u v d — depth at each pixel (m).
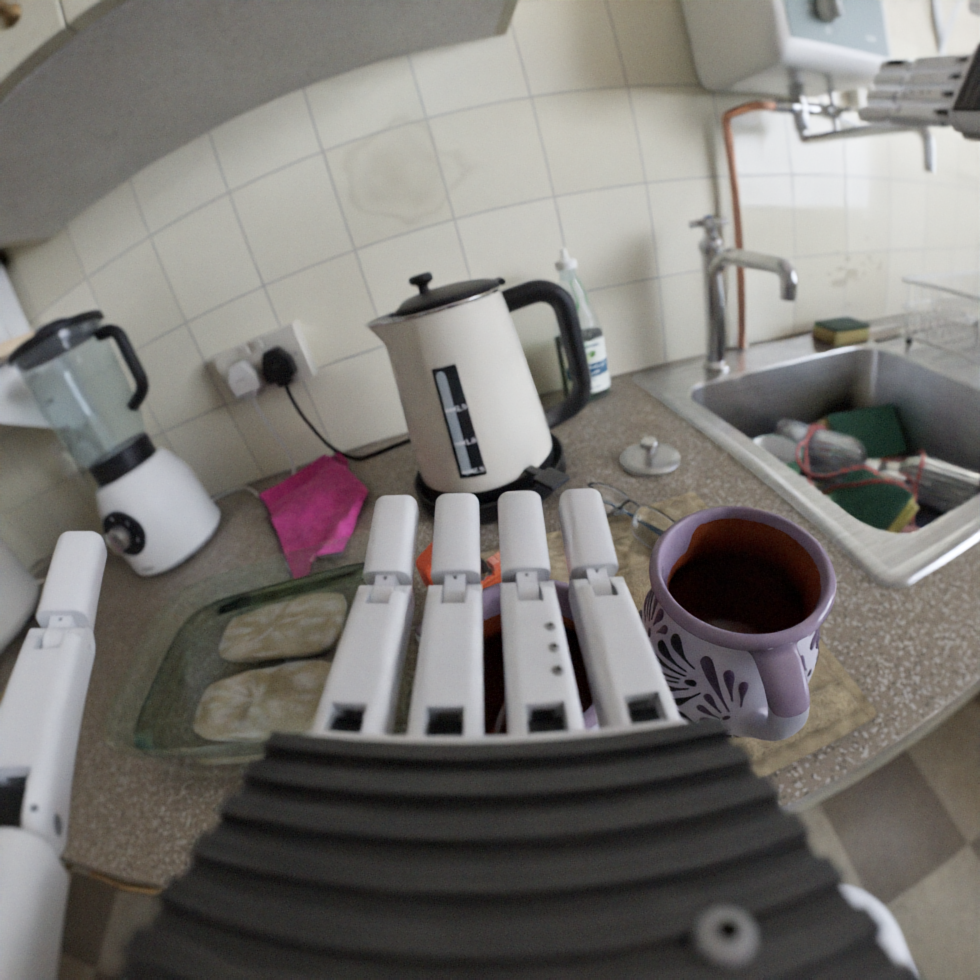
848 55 0.259
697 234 0.551
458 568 0.111
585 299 0.530
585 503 0.124
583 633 0.096
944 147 0.434
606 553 0.113
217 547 0.521
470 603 0.101
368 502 0.516
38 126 0.192
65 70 0.156
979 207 0.496
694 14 0.333
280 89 0.372
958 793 0.488
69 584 0.073
